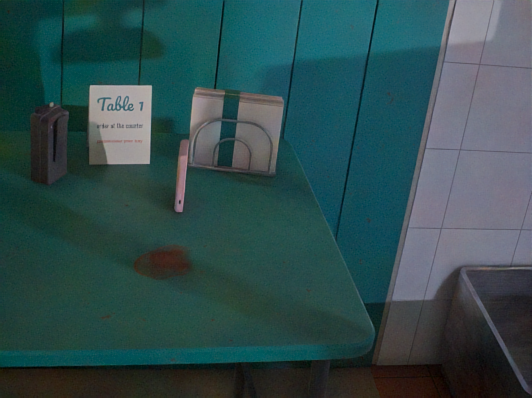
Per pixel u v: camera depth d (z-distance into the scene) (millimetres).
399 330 2276
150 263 1318
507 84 1977
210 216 1446
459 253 2185
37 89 1813
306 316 1255
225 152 1569
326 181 2021
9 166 1505
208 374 2222
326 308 1276
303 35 1843
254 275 1323
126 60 1812
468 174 2077
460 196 2104
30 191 1446
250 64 1857
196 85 1862
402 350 2311
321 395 1309
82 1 1738
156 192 1489
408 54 1898
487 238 2176
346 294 1310
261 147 1564
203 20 1795
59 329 1168
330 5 1819
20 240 1327
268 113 1533
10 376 2125
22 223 1366
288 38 1841
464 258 2195
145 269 1304
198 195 1497
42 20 1744
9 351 1120
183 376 2205
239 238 1402
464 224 2145
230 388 2188
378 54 1888
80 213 1409
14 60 1775
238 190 1526
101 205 1436
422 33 1878
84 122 1865
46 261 1291
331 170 2009
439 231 2144
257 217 1460
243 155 1571
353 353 1220
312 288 1313
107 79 1826
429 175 2063
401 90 1937
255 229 1429
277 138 1555
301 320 1246
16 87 1804
